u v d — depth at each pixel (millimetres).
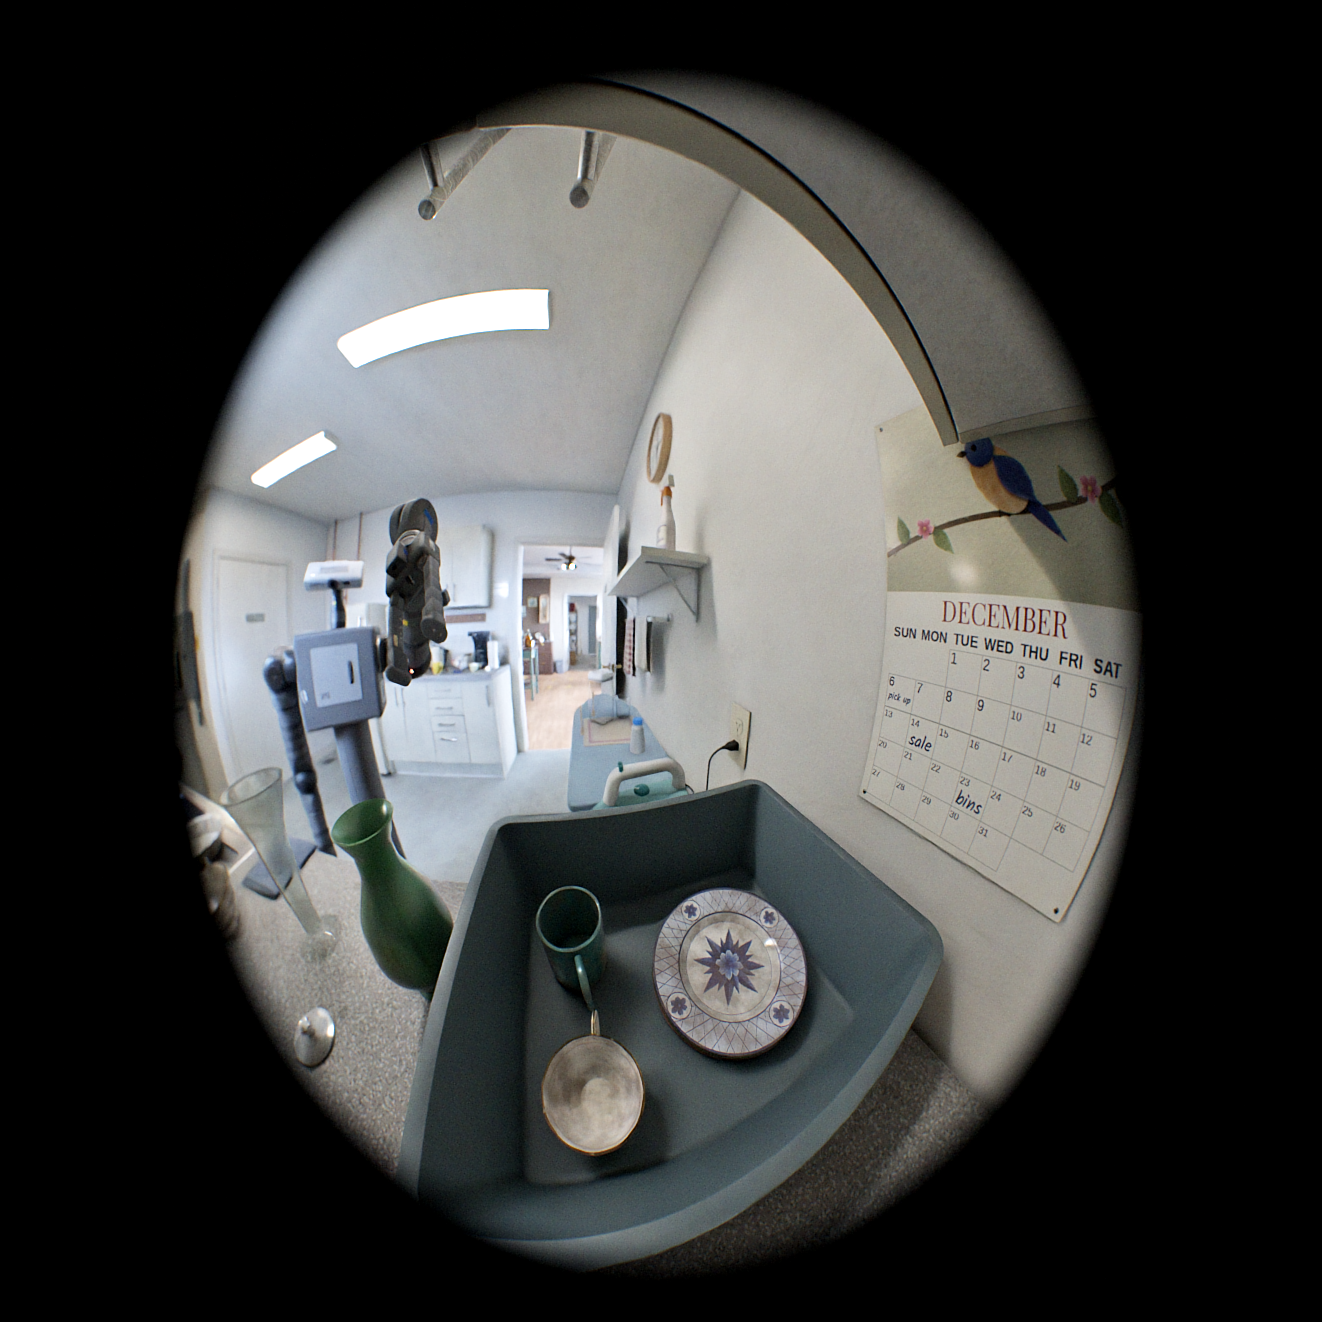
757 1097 93
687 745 835
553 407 1241
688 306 618
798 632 373
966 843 110
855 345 166
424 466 1360
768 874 338
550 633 7234
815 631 338
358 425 610
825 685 322
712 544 638
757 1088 101
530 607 6908
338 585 370
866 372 169
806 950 232
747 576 501
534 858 288
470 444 1353
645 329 773
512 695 2561
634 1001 199
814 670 343
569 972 188
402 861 147
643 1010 189
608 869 324
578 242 345
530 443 1559
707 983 207
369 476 1083
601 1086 106
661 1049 149
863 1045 68
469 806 1650
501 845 258
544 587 6962
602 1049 131
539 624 7076
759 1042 131
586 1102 90
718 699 636
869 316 127
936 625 160
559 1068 105
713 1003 184
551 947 182
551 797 1993
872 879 184
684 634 846
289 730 249
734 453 500
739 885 363
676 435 845
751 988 194
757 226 199
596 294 575
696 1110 91
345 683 415
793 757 384
